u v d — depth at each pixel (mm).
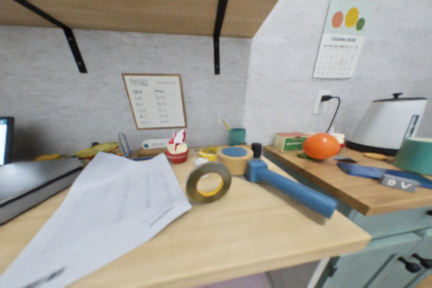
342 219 171
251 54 447
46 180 224
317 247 138
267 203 204
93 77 403
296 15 425
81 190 241
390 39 503
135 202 213
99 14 304
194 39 407
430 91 629
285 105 539
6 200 178
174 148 340
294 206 196
